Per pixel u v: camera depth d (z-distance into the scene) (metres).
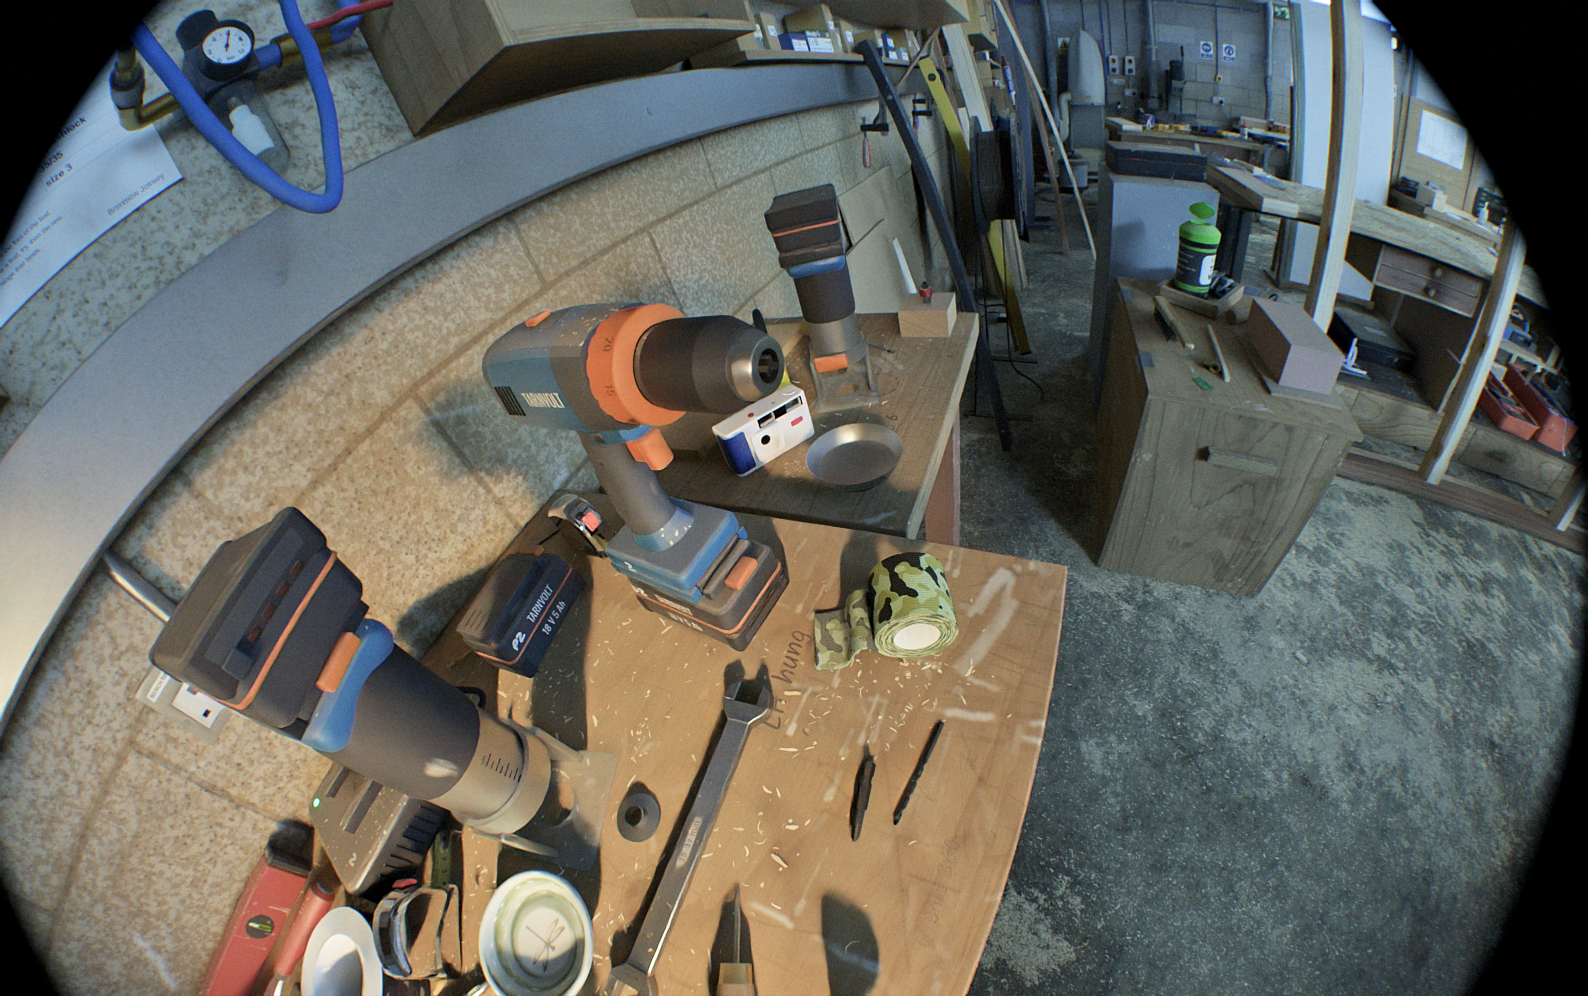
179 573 0.248
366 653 0.179
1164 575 1.159
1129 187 1.040
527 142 0.359
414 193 0.290
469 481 0.506
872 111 1.257
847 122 1.120
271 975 0.253
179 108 0.126
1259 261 2.223
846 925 0.231
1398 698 0.660
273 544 0.127
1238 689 0.908
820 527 0.433
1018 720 0.276
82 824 0.146
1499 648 0.497
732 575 0.345
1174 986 0.587
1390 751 0.608
